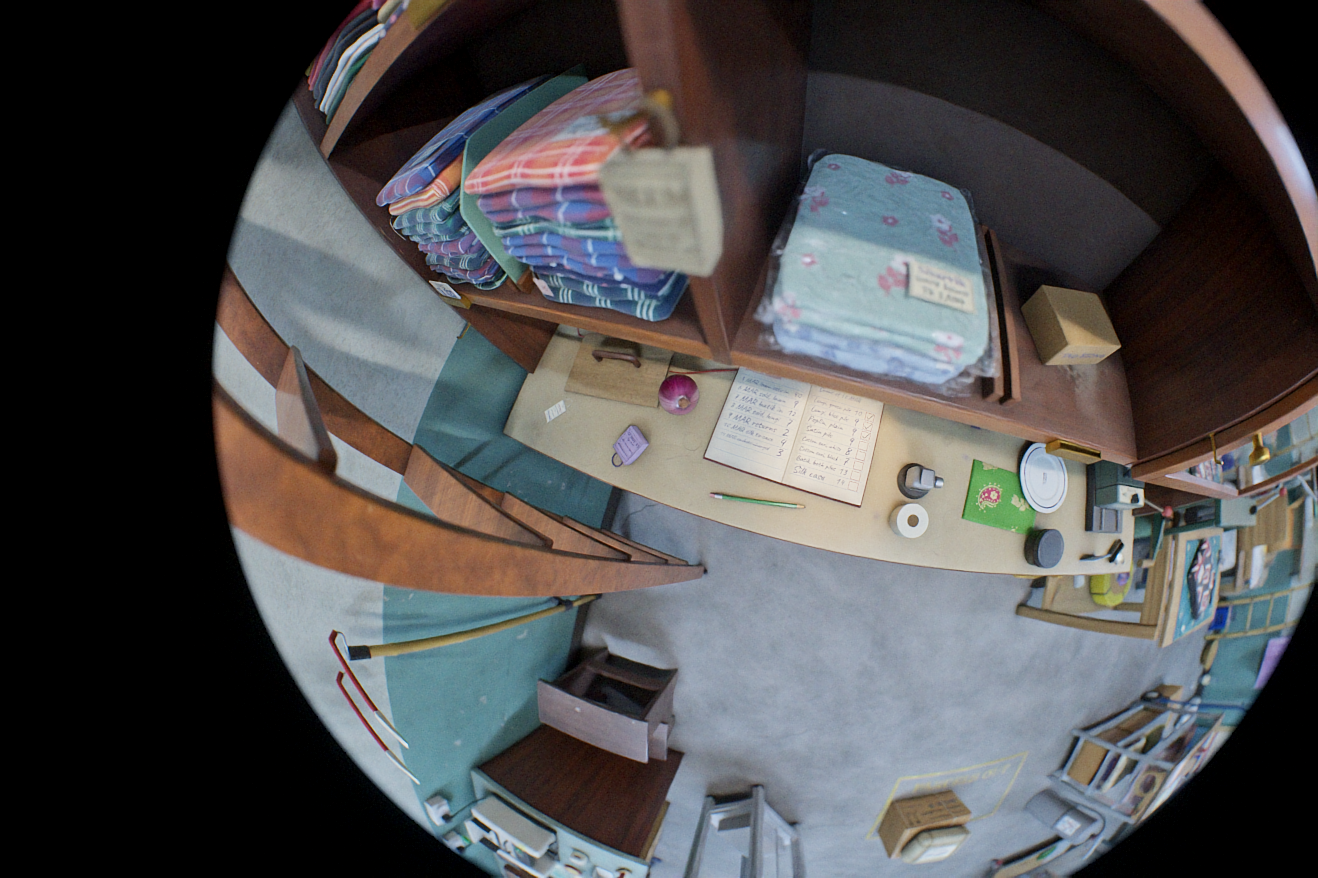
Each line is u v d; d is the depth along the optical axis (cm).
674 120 10.8
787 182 34.1
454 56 16.0
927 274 25.3
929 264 26.5
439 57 11.7
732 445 60.7
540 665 73.8
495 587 18.2
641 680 86.8
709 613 116.0
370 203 16.8
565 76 23.5
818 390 65.6
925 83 24.1
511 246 23.7
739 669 106.1
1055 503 55.9
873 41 21.4
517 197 18.1
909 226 28.6
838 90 28.0
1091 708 75.9
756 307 32.3
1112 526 51.3
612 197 12.6
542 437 60.7
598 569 37.0
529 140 17.8
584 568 33.3
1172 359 22.4
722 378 67.4
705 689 101.1
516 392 65.7
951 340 23.6
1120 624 54.0
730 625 114.3
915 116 28.2
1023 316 33.6
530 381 65.7
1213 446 14.5
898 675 104.5
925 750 84.6
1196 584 35.6
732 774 80.7
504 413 62.5
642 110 9.2
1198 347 18.0
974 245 27.7
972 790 65.7
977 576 122.1
